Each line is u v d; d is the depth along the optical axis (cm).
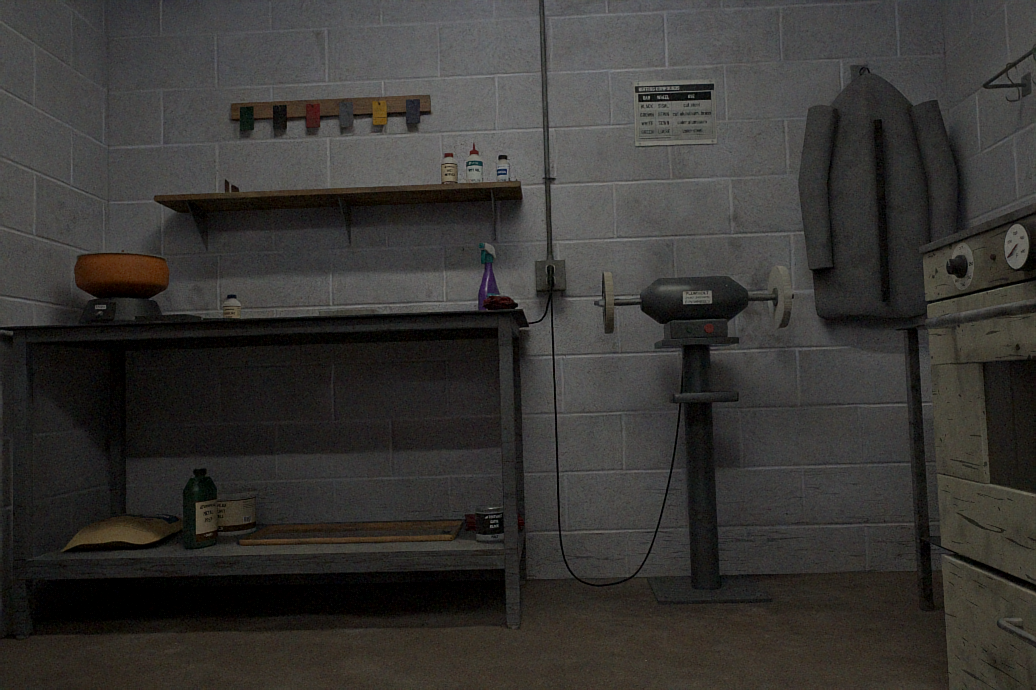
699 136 301.4
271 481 301.1
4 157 250.7
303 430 301.5
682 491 295.1
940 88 299.4
